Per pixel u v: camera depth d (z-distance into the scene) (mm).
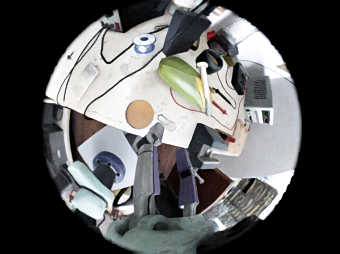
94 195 77
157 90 148
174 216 221
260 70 160
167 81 127
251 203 281
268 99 124
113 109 128
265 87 132
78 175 68
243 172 254
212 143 122
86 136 629
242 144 300
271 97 109
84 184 74
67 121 329
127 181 295
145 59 124
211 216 326
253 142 260
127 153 276
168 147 1004
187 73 99
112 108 127
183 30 54
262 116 182
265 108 140
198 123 180
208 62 123
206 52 109
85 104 100
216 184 393
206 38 143
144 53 117
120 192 407
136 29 84
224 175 398
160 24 95
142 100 133
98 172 152
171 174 1031
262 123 223
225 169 377
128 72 121
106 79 108
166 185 563
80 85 75
